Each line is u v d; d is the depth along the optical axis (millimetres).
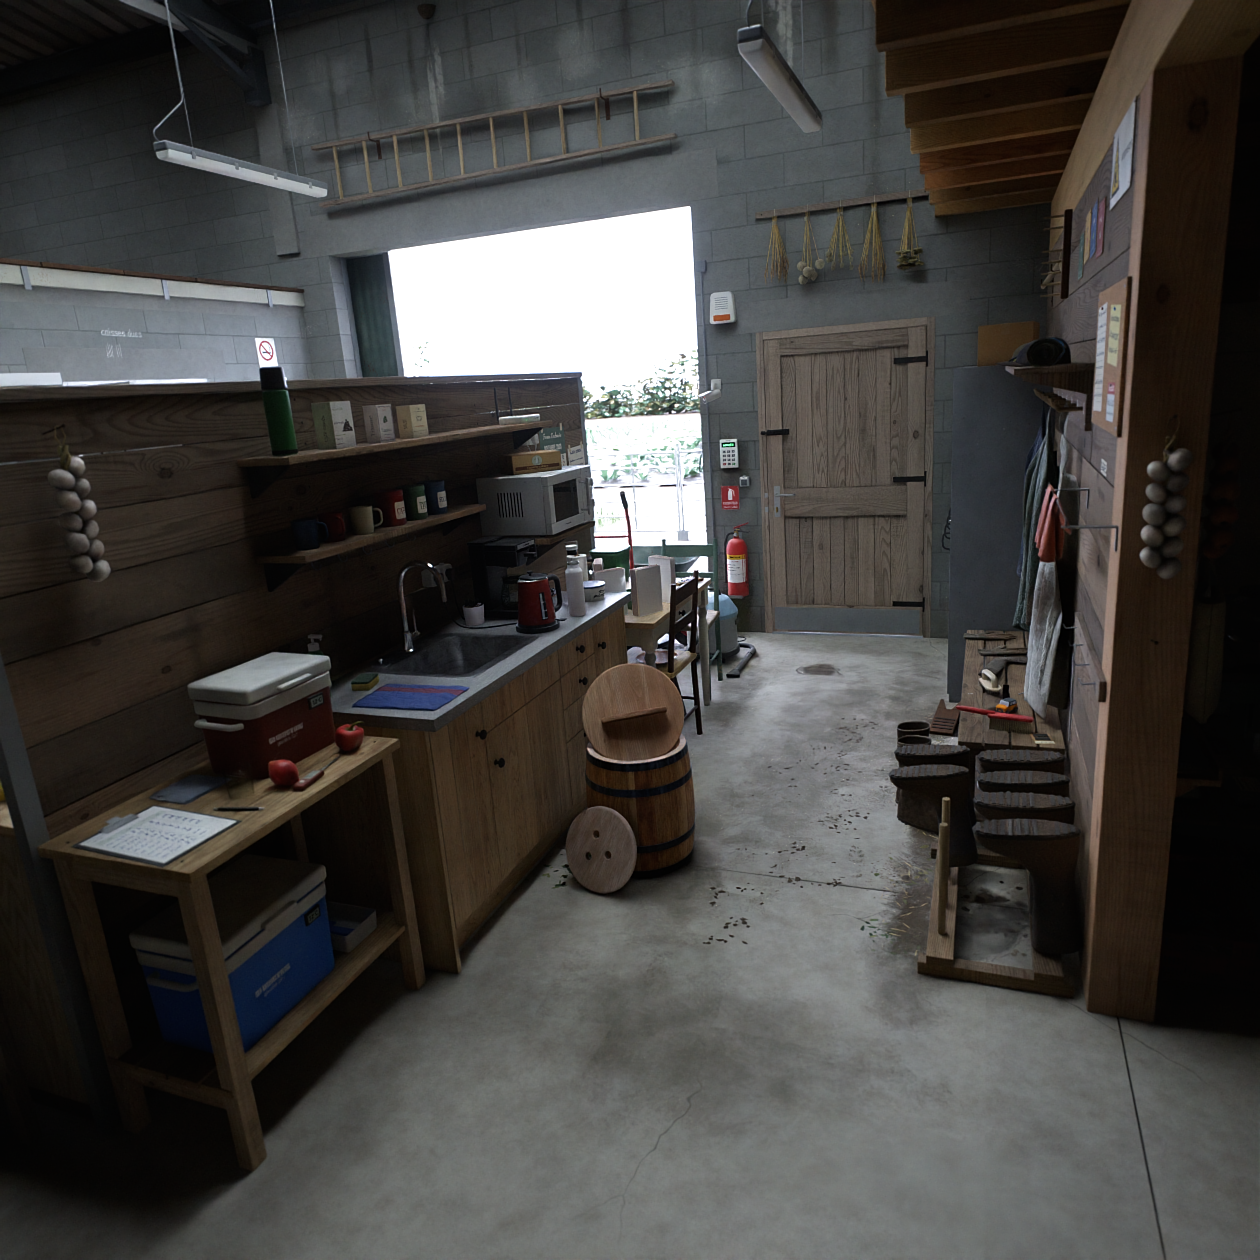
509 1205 2099
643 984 2838
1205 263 2014
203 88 7106
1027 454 4530
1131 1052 2419
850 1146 2190
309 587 3055
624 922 3174
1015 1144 2162
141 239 7713
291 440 2762
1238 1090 2271
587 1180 2150
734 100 5751
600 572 4311
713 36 5695
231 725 2416
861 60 5439
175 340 6181
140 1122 2397
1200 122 1951
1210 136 1951
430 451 3695
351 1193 2162
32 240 8152
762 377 6147
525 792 3357
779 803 3972
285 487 2934
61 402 2218
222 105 7086
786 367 6084
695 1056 2519
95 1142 2372
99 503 2320
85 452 2281
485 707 3067
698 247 6073
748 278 6011
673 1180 2133
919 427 5872
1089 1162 2100
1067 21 2712
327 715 2681
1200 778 2504
